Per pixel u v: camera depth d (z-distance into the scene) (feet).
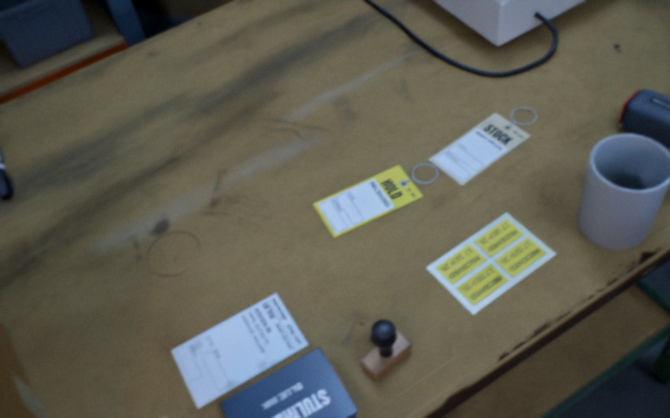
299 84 3.187
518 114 2.894
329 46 3.342
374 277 2.458
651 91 2.685
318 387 2.160
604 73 2.991
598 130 2.782
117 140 3.089
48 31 7.525
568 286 2.342
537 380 4.255
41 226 2.809
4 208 2.900
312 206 2.705
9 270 2.675
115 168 2.975
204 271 2.565
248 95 3.180
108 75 3.404
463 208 2.609
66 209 2.853
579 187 2.608
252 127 3.038
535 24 3.161
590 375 4.235
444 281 2.410
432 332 2.292
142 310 2.486
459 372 2.190
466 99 2.990
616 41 3.116
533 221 2.532
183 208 2.779
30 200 2.912
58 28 7.565
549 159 2.714
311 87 3.163
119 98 3.278
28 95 3.378
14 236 2.791
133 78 3.365
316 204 2.705
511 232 2.505
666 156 2.242
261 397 2.161
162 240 2.685
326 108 3.060
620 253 2.400
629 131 2.727
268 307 2.427
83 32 7.729
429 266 2.457
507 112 2.909
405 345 2.215
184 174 2.902
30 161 3.068
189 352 2.349
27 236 2.783
